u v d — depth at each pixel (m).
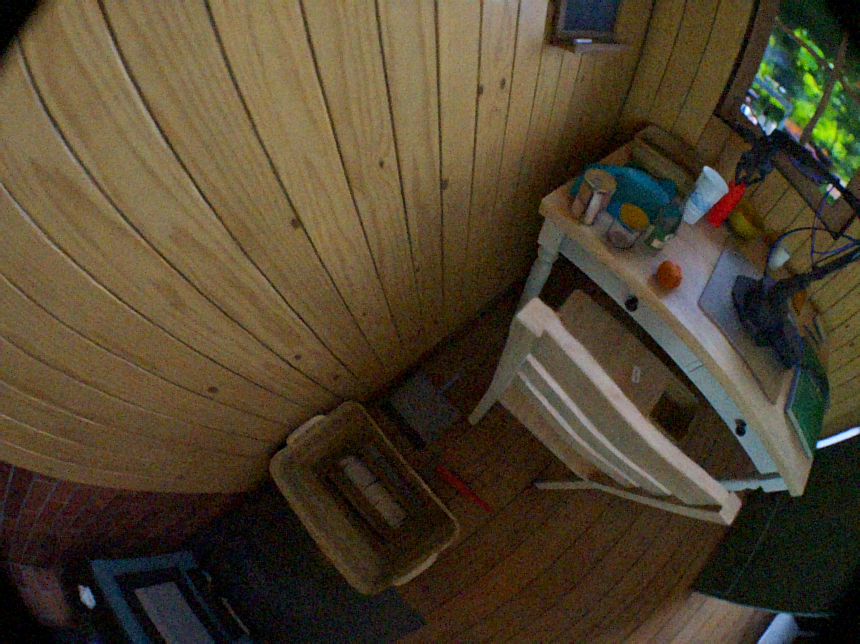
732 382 0.452
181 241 0.292
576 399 0.351
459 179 0.592
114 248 0.220
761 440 0.406
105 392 0.300
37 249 0.126
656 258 0.595
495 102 0.482
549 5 0.342
